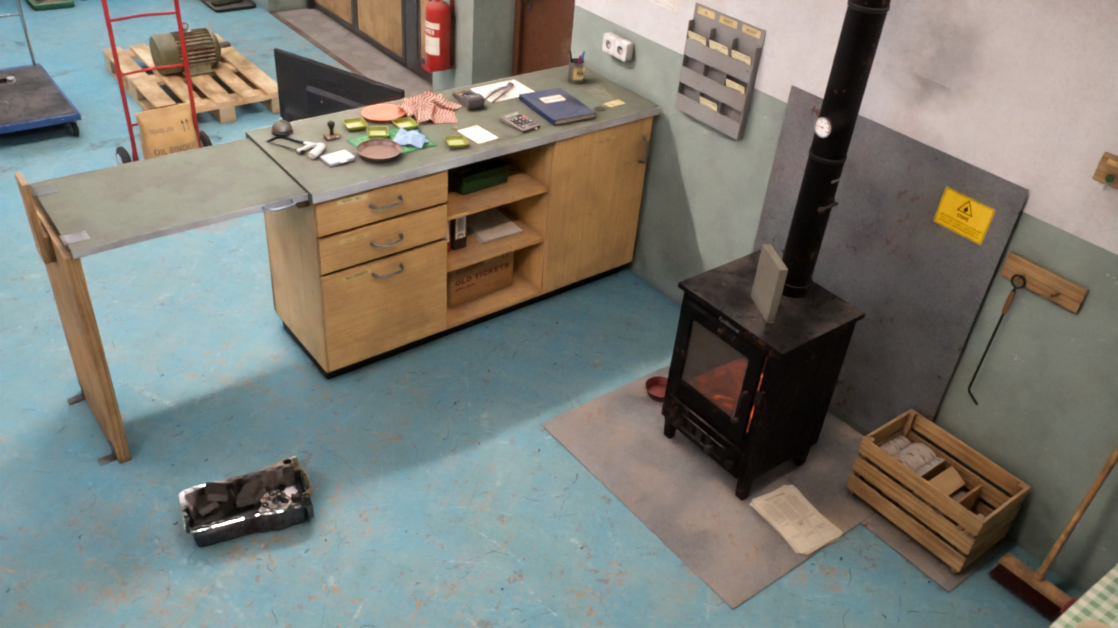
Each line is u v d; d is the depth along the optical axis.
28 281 4.417
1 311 4.215
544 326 4.419
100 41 6.962
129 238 3.067
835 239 3.707
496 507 3.461
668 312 4.590
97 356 3.225
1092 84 2.805
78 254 2.990
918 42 3.207
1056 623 2.159
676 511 3.504
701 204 4.305
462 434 3.769
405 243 3.779
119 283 4.457
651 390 4.071
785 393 3.302
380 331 3.939
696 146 4.217
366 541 3.287
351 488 3.487
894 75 3.317
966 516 3.222
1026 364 3.247
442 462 3.632
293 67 5.440
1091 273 2.975
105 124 5.837
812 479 3.698
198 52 6.142
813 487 3.662
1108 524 3.188
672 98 4.248
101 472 3.467
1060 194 2.978
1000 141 3.081
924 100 3.254
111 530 3.251
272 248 3.981
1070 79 2.850
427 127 3.914
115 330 4.161
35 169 5.303
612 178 4.357
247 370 4.001
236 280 4.548
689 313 3.409
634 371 4.187
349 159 3.597
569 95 4.248
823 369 3.396
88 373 3.421
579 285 4.718
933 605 3.241
